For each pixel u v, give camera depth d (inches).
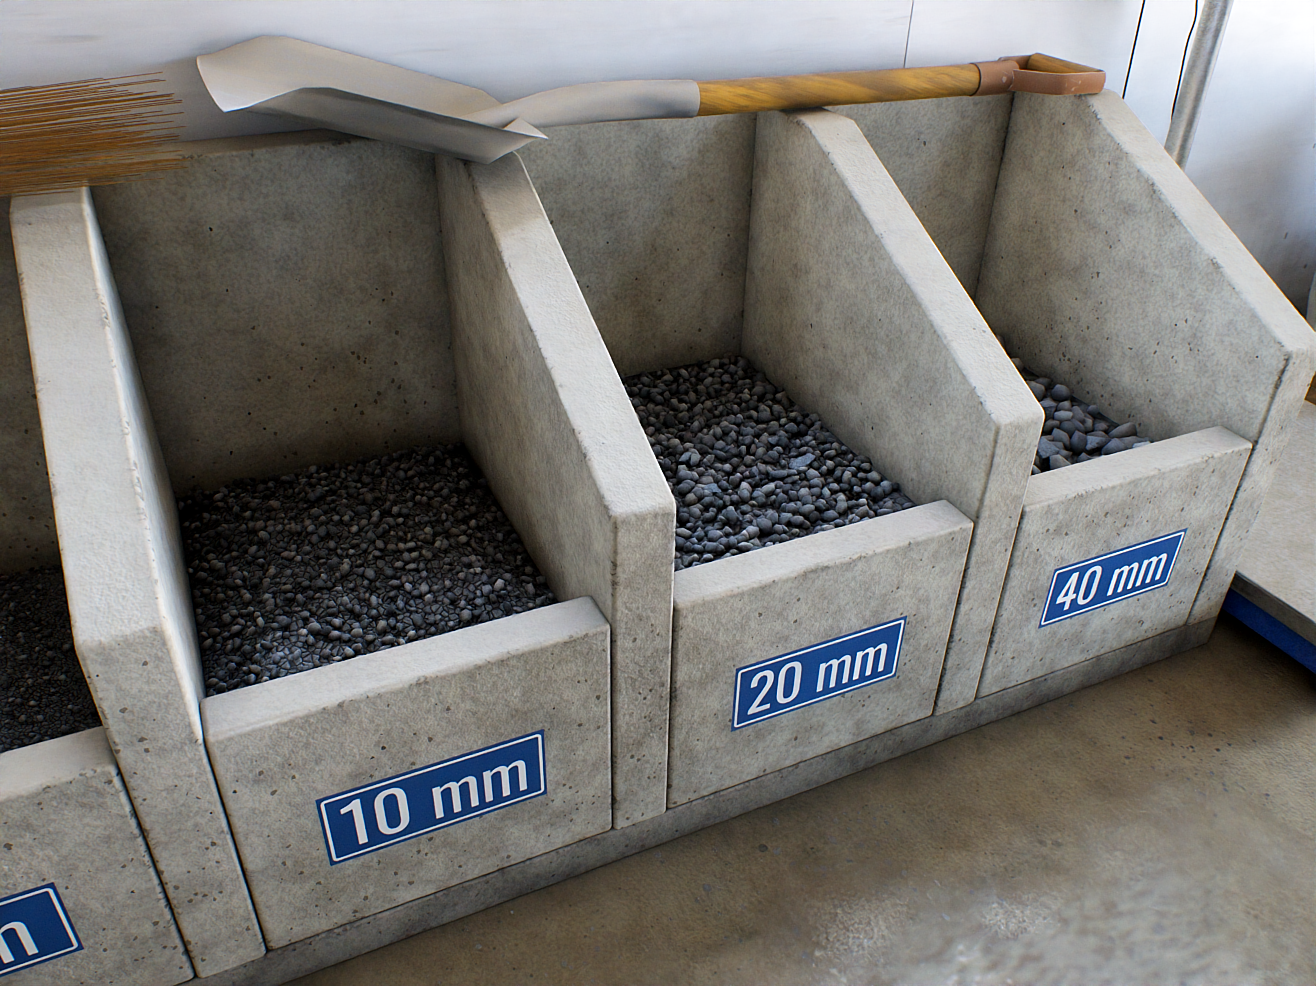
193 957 35.85
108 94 40.81
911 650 44.19
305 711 32.57
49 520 45.80
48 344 32.83
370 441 50.34
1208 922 41.14
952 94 50.48
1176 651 53.91
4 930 31.88
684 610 37.24
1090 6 58.00
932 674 45.74
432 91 44.87
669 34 48.89
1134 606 49.93
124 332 39.90
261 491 46.27
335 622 38.15
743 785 44.10
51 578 43.85
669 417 49.76
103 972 34.45
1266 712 50.79
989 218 59.47
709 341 55.68
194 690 32.62
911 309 42.49
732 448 48.18
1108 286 52.78
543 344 36.85
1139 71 61.80
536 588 42.19
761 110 46.90
